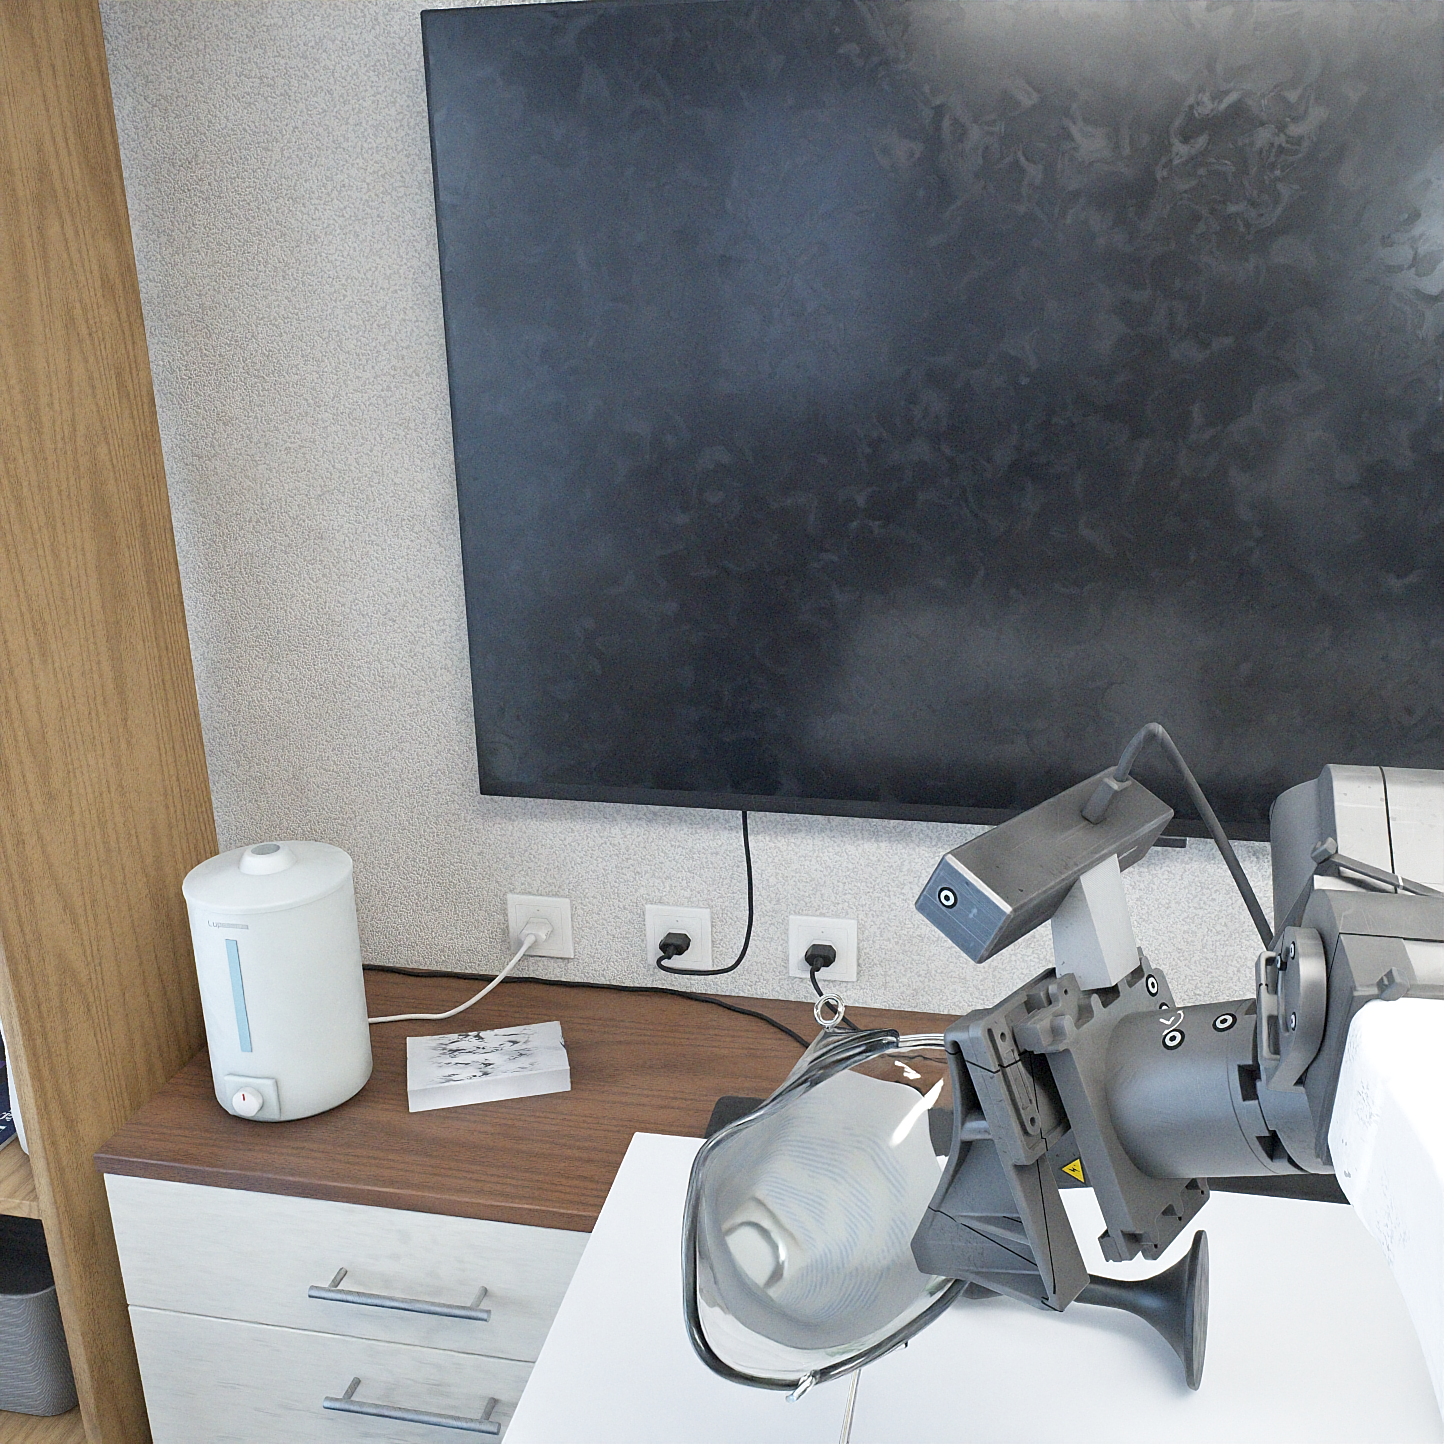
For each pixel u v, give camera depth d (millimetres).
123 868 1585
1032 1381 881
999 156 1304
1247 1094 439
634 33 1335
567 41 1349
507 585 1538
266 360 1593
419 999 1728
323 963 1448
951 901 450
